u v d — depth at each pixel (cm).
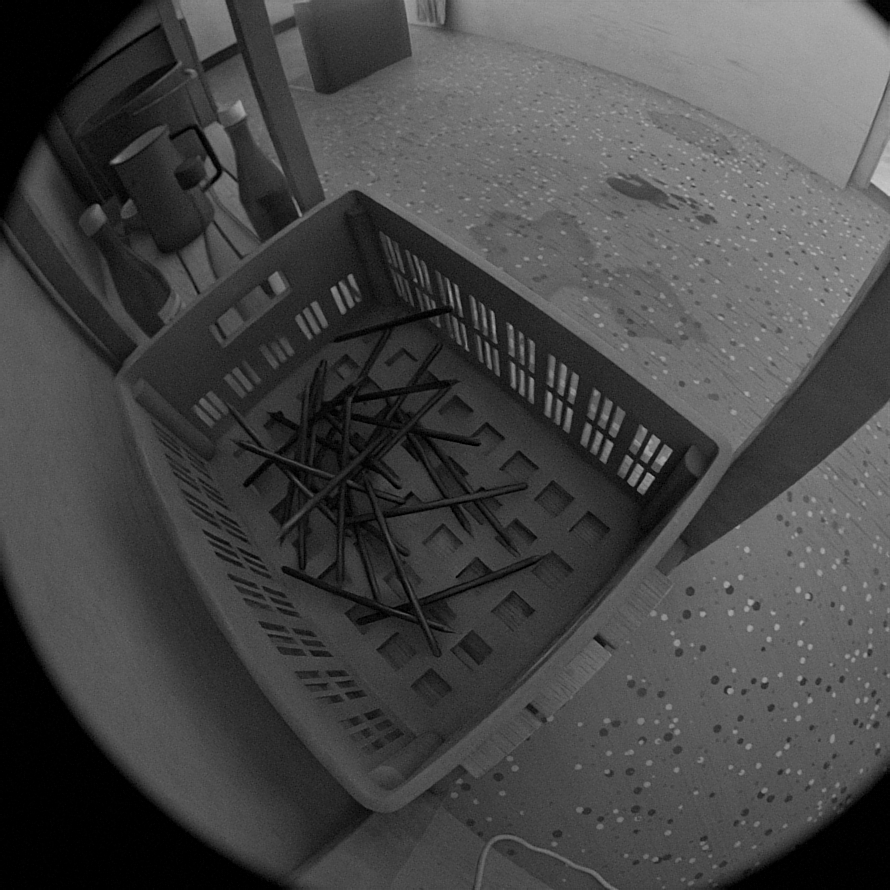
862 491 56.0
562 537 40.1
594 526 41.6
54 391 31.4
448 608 38.5
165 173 54.7
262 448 38.7
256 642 23.3
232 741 23.3
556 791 40.8
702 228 83.2
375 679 34.3
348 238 44.3
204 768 18.0
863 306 14.8
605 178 91.3
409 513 40.1
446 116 108.3
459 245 35.6
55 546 20.0
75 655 15.2
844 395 18.2
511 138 100.6
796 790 35.9
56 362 34.6
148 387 34.0
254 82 46.4
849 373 17.3
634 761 42.1
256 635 24.1
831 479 57.5
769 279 76.5
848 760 36.3
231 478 43.8
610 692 46.9
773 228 83.7
